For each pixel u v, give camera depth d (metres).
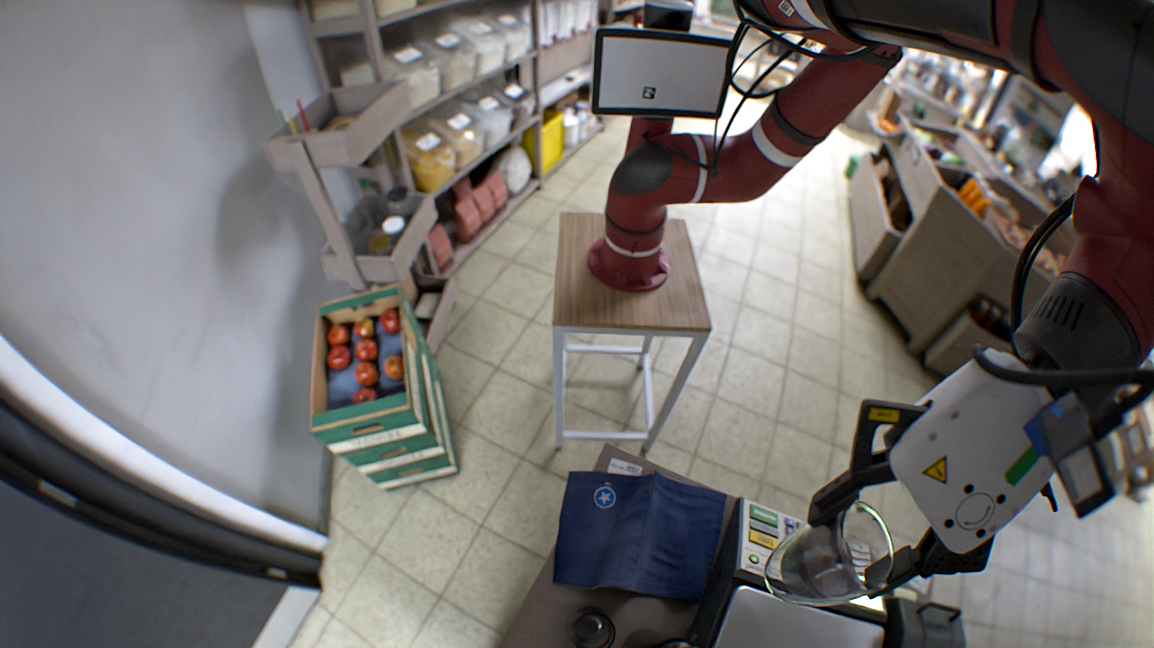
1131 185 0.056
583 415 1.601
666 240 1.052
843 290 2.092
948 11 0.109
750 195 0.684
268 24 0.887
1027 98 2.844
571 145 2.708
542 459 1.487
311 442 1.296
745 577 0.477
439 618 1.122
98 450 0.411
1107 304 0.089
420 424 1.060
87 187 0.381
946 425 0.165
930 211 1.492
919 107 1.884
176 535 0.587
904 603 0.421
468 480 1.425
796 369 1.754
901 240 1.763
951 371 1.618
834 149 3.320
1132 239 0.069
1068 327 0.111
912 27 0.144
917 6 0.127
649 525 0.606
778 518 0.589
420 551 1.255
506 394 1.646
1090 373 0.082
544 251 2.164
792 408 1.632
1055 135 2.856
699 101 0.636
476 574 1.223
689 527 0.623
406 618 1.109
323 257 1.224
